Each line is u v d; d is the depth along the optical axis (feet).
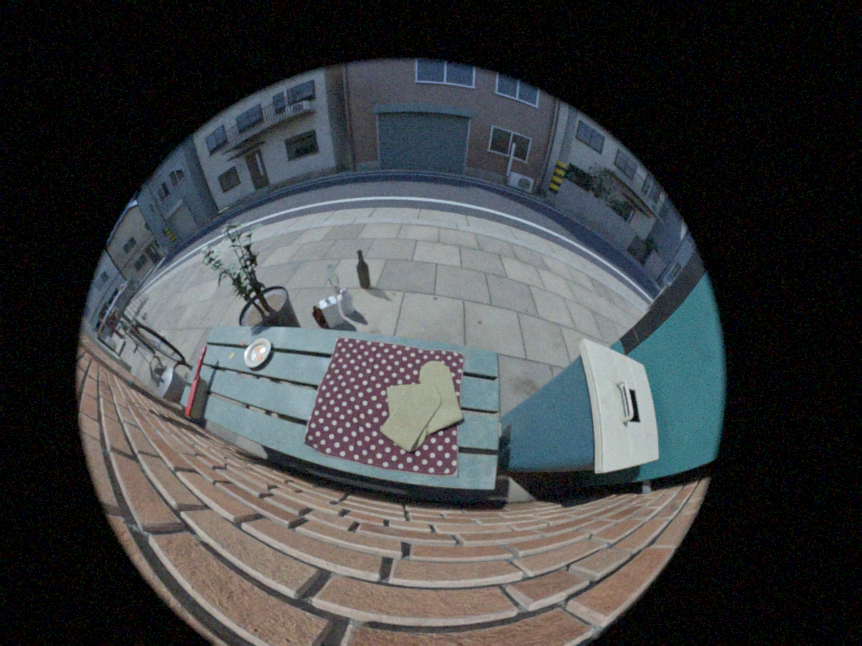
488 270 4.657
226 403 1.675
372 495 2.357
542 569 0.462
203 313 4.441
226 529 0.435
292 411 1.656
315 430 1.586
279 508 0.954
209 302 4.655
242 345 1.998
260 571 0.311
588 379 1.164
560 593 0.236
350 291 4.258
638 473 1.038
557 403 1.612
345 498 1.949
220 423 1.581
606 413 0.966
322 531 0.832
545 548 0.676
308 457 1.495
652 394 1.074
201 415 1.605
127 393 0.967
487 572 0.536
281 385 1.760
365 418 1.634
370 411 1.658
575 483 2.351
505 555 0.702
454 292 4.221
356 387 1.746
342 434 1.579
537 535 0.912
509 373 3.390
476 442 1.542
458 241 5.306
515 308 4.076
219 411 1.635
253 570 0.298
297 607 0.239
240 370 1.841
